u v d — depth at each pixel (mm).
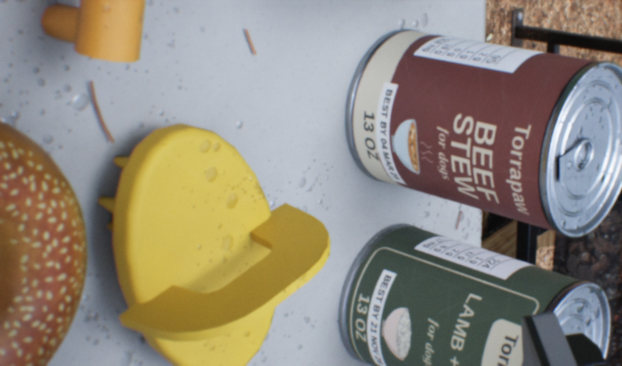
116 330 360
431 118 406
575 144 394
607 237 1185
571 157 389
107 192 343
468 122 394
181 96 360
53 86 317
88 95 328
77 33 290
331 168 437
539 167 375
